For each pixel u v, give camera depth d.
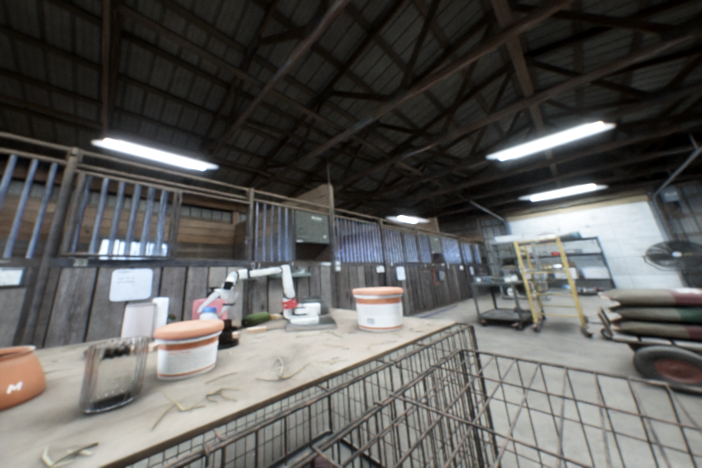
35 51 2.728
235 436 0.264
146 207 1.812
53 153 3.959
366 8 3.028
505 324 3.253
